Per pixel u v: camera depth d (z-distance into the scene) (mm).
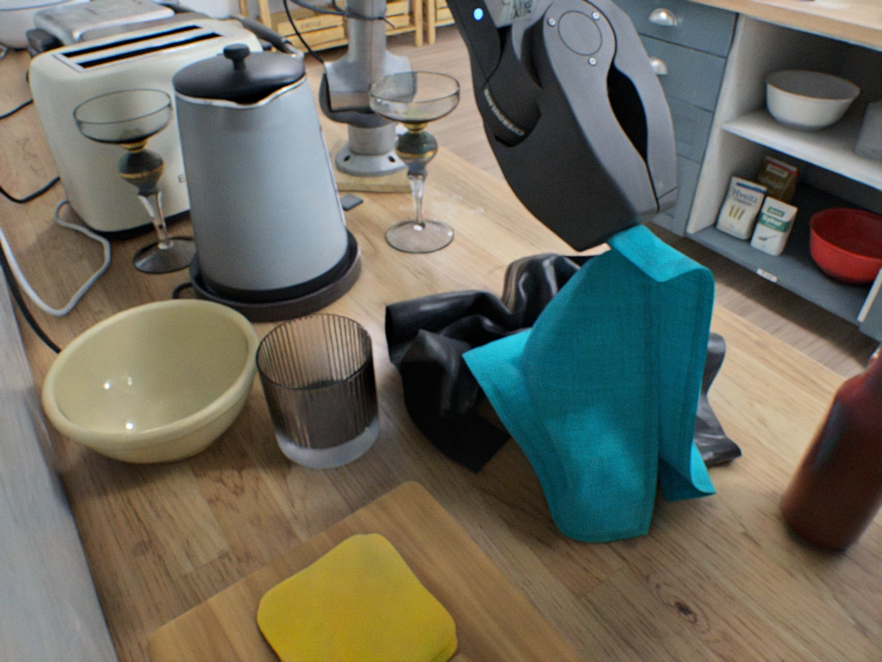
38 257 748
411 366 495
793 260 2066
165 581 428
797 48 2000
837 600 407
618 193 330
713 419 527
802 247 2126
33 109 1140
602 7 341
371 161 858
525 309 566
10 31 1395
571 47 329
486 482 487
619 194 330
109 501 479
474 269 710
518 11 330
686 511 463
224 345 552
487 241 754
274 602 392
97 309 666
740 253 2103
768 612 403
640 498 427
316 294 642
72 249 761
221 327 549
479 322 559
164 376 557
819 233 2059
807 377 568
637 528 442
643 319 382
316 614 385
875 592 410
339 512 469
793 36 1953
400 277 700
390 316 553
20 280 598
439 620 381
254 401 558
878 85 2139
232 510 472
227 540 452
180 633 382
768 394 553
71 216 824
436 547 425
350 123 835
